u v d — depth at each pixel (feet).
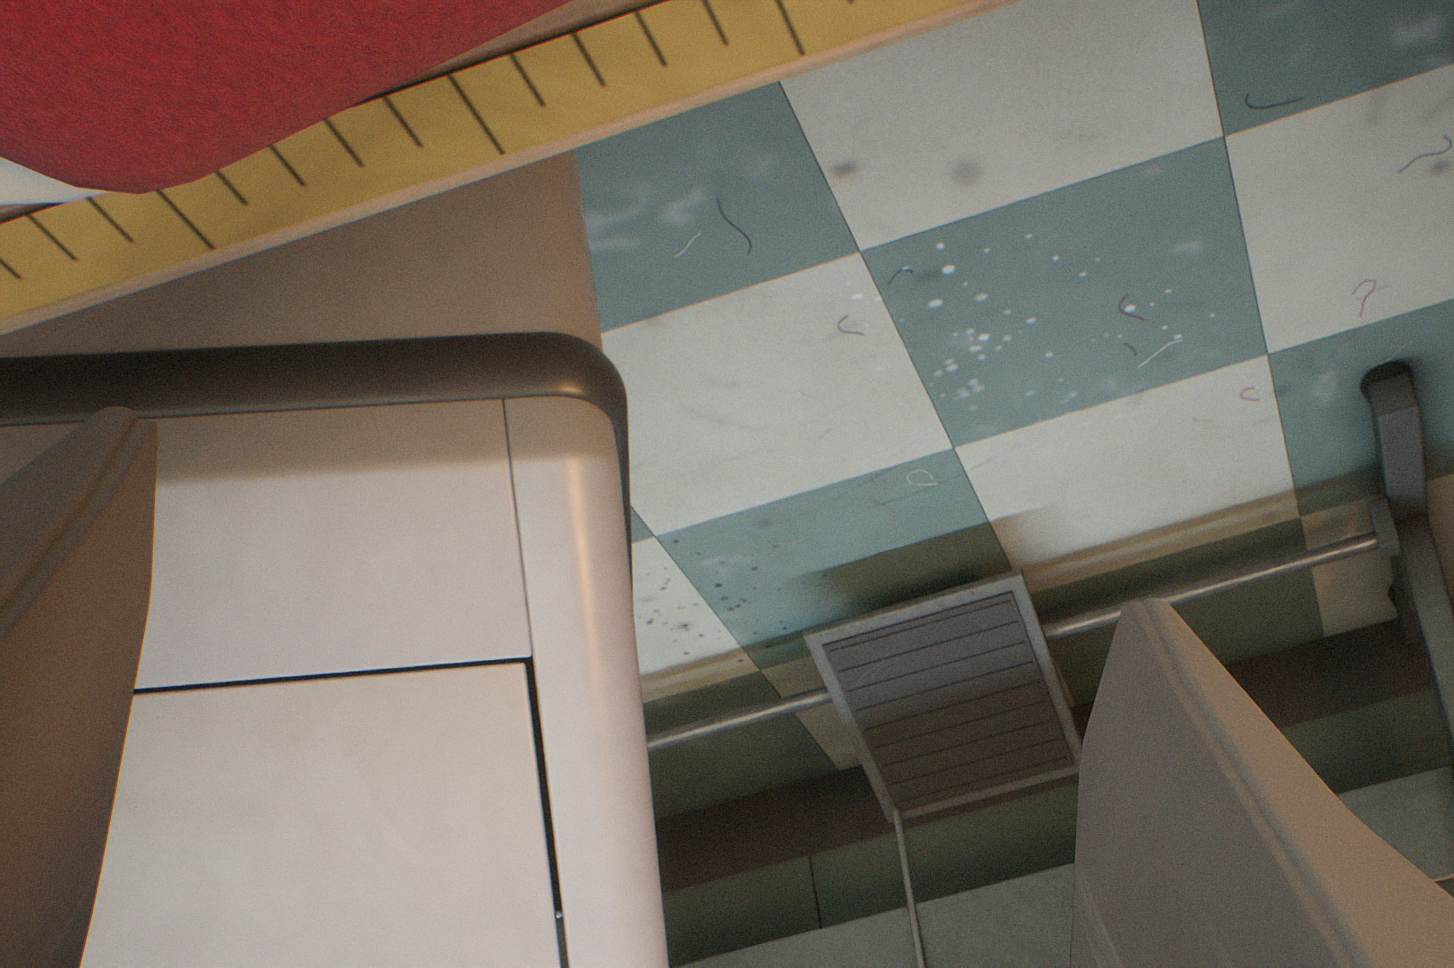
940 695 7.201
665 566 6.951
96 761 0.382
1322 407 6.781
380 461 2.660
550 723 2.812
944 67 5.131
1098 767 0.450
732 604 7.247
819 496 6.735
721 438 6.356
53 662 0.341
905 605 6.948
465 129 1.073
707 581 7.082
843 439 6.472
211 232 1.108
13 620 0.318
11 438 2.595
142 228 1.097
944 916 7.373
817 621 7.455
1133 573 7.541
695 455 6.412
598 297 5.674
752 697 7.884
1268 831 0.365
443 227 2.801
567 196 2.880
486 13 0.909
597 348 2.791
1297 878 0.352
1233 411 6.711
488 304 2.767
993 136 5.379
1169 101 5.377
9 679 0.318
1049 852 8.273
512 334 2.747
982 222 5.671
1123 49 5.183
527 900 2.884
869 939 7.412
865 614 6.979
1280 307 6.254
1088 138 5.447
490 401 2.715
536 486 2.708
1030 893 7.324
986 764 7.429
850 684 7.140
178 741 2.712
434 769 2.797
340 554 2.681
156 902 2.773
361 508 2.669
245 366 2.654
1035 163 5.498
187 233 1.106
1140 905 0.414
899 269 5.788
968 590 6.909
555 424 2.717
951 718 7.277
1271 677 8.266
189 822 2.749
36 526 0.342
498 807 2.833
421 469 2.670
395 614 2.721
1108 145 5.485
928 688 7.175
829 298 5.847
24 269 1.110
